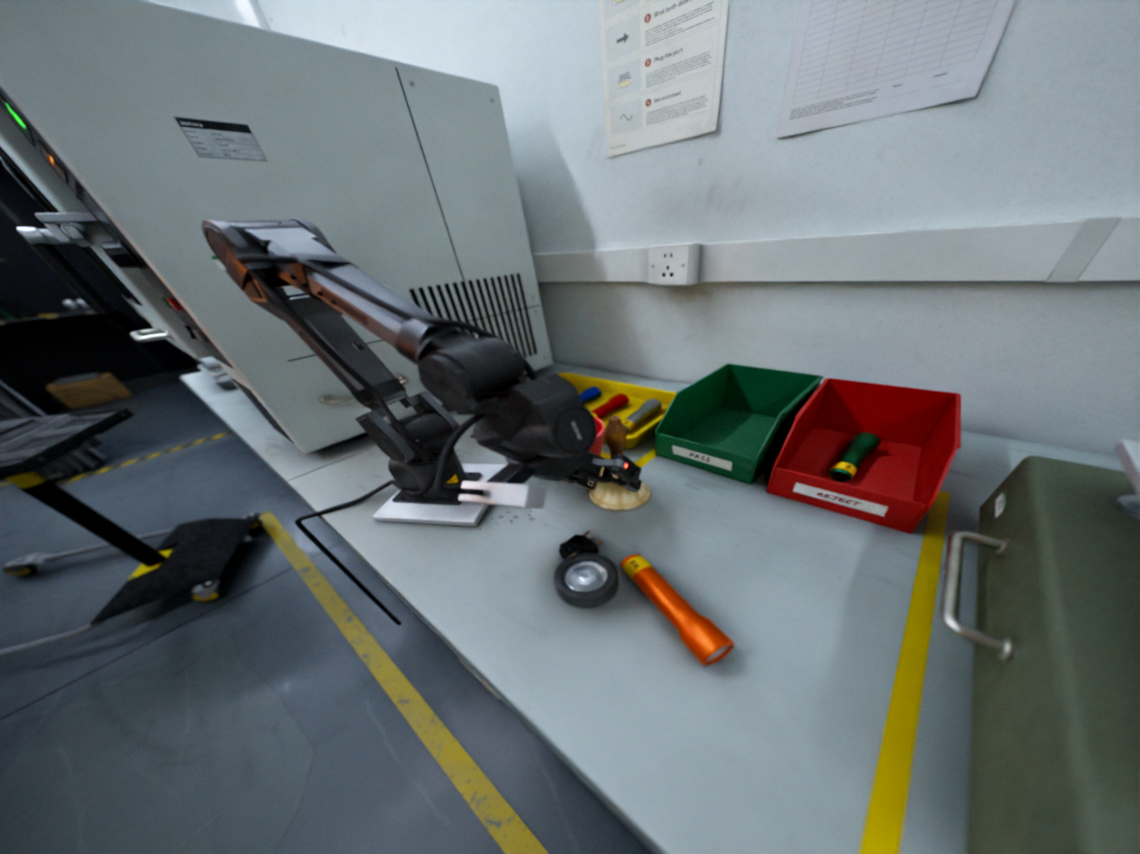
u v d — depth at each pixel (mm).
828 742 256
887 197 514
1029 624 235
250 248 338
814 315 651
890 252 527
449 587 398
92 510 1152
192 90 427
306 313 406
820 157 531
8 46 344
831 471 500
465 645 339
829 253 569
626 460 406
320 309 415
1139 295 436
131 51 391
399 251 644
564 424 298
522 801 738
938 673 289
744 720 271
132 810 771
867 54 453
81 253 3140
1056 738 176
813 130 518
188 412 2954
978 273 487
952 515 436
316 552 1416
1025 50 391
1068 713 180
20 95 357
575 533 457
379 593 1221
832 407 603
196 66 423
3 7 337
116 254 467
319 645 1071
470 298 773
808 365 706
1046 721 186
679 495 507
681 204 677
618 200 742
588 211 795
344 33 911
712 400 687
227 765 828
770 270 631
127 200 423
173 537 1416
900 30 429
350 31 897
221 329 518
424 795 757
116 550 1516
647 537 442
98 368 3430
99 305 552
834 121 502
